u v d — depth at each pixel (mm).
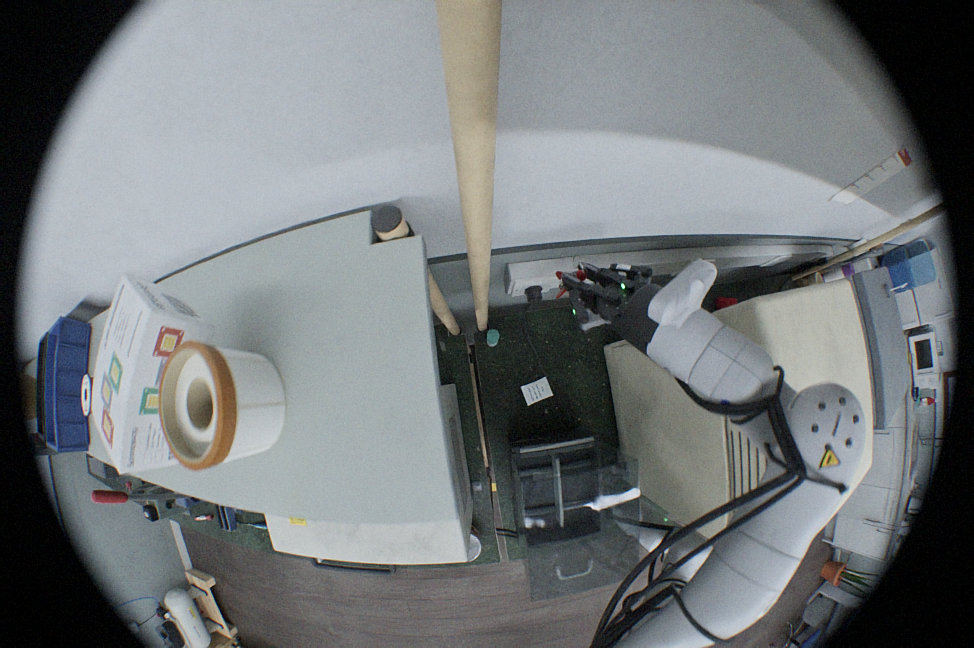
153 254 200
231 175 163
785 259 542
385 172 223
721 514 121
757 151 203
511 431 663
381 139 185
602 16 100
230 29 61
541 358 706
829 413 86
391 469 171
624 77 145
